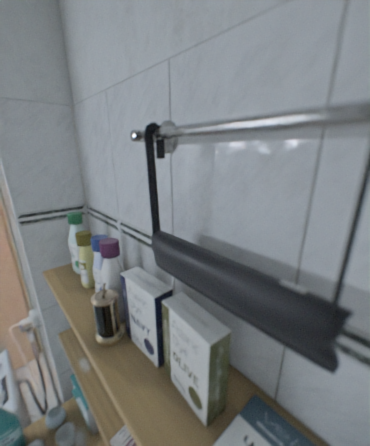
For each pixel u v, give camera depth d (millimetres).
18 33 623
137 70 448
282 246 290
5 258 1809
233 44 280
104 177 666
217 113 320
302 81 233
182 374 346
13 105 646
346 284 244
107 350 445
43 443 815
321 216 247
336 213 236
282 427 315
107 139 597
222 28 294
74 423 890
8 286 1867
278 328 225
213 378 296
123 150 545
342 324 190
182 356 334
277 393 351
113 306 442
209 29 309
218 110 317
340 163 224
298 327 208
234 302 262
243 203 320
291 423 325
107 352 441
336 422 287
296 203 265
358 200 156
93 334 484
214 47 300
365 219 219
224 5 285
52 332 883
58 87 711
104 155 633
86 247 621
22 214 724
